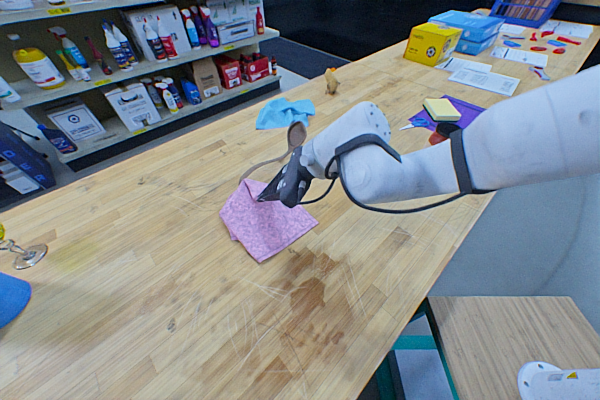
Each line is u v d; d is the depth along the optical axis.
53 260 0.528
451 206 0.620
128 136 1.960
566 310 0.528
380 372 0.903
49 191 1.747
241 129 0.868
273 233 0.556
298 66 3.277
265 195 0.520
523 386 0.434
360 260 0.522
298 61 3.401
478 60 1.296
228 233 0.571
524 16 1.712
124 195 0.656
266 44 3.917
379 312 0.451
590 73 0.168
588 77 0.166
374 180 0.273
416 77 1.156
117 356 0.408
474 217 0.596
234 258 0.527
